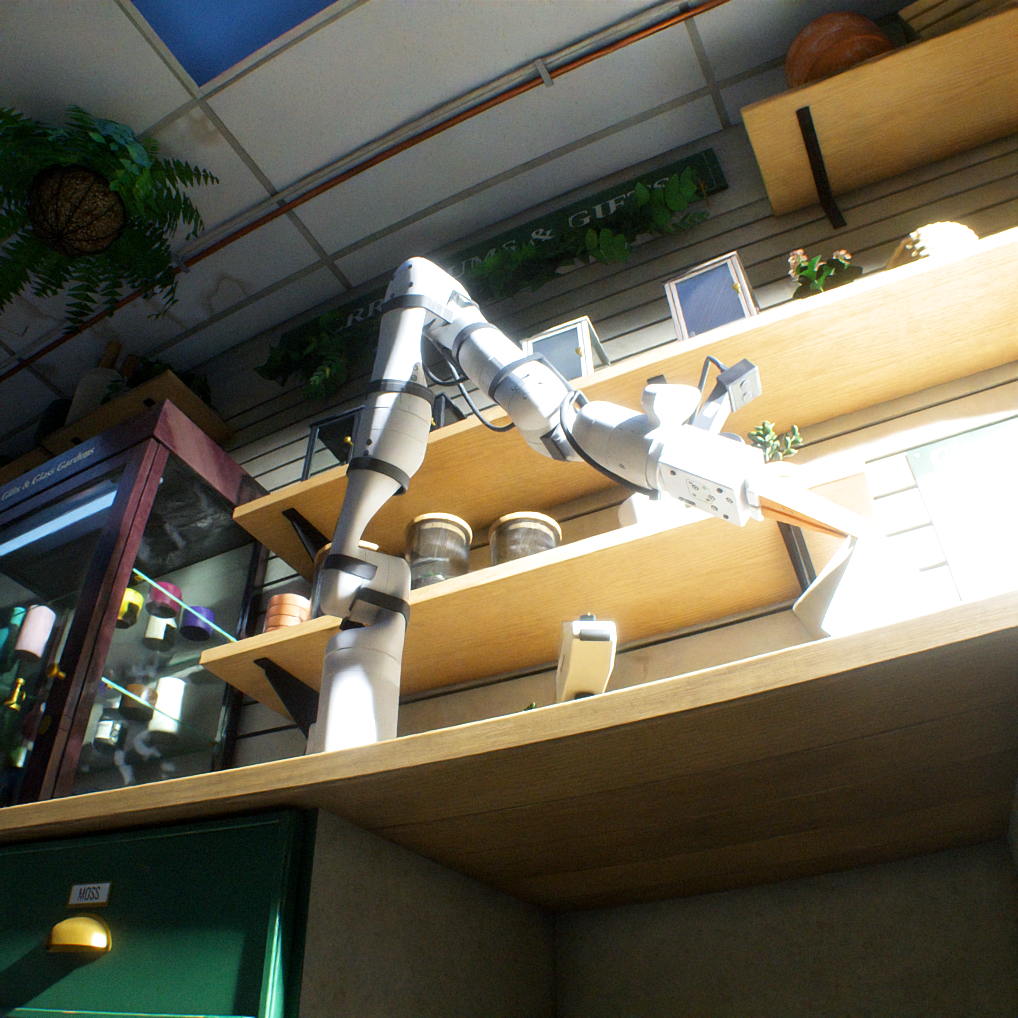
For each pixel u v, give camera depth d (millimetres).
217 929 691
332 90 2023
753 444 1245
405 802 728
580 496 1563
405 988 769
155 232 2174
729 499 785
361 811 751
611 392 1352
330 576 1006
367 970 727
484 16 1875
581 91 2031
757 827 807
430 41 1924
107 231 1966
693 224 1853
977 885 890
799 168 1657
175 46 1899
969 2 1440
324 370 2285
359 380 2167
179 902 728
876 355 1275
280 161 2183
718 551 1144
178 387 2164
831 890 970
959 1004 829
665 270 1836
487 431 1425
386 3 1846
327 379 2167
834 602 641
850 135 1589
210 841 753
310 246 2412
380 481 1040
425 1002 790
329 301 2560
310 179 2192
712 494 800
